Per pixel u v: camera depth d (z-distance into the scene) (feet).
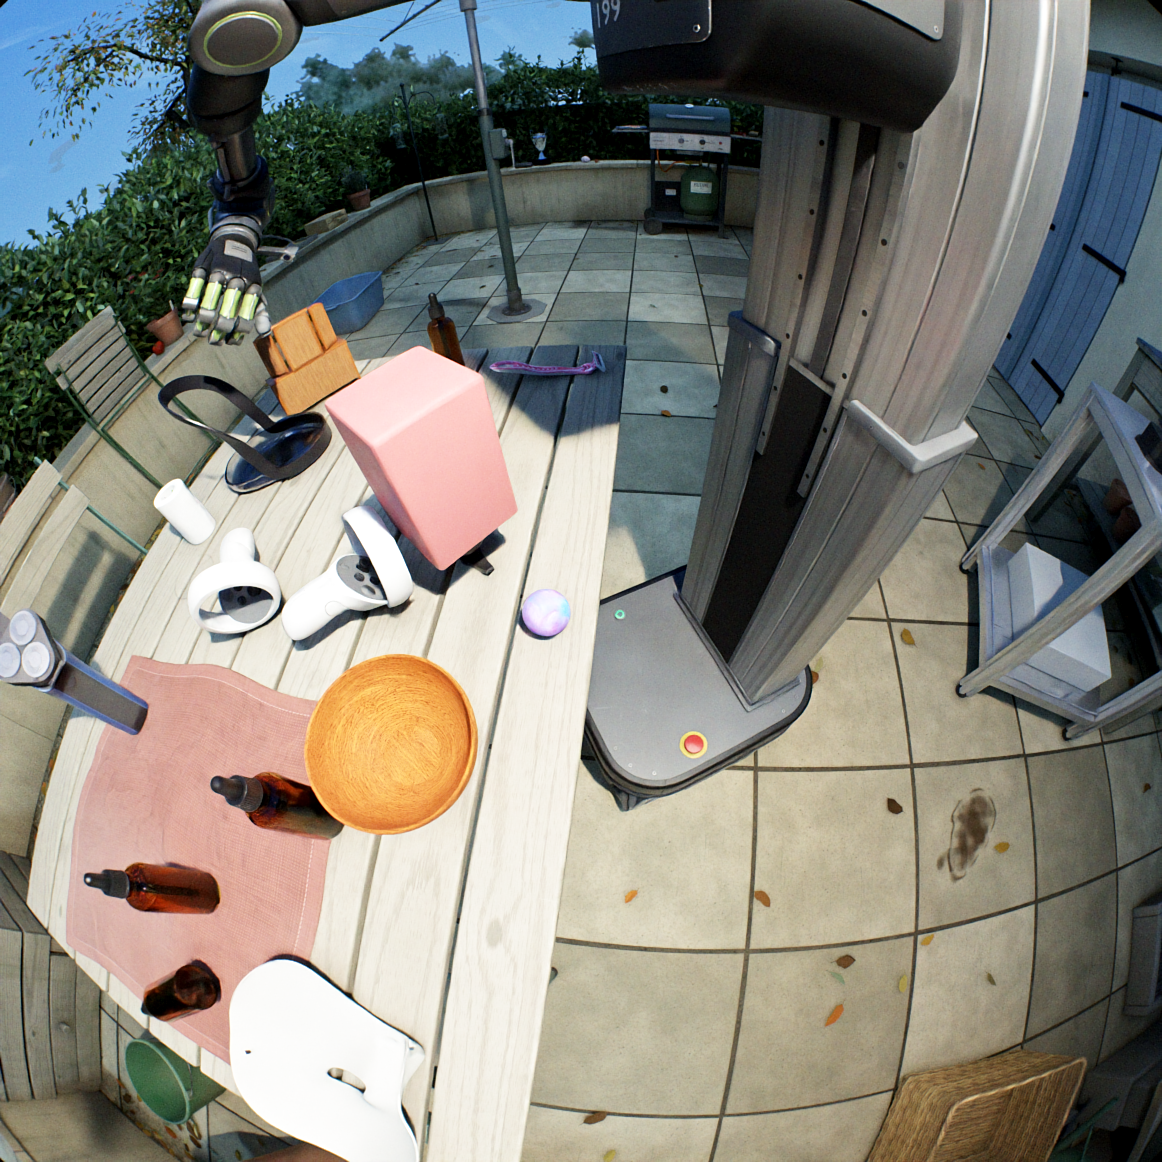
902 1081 1.471
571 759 0.995
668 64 0.392
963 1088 1.052
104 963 0.601
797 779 2.999
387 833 0.759
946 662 3.334
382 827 0.795
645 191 10.096
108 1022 1.583
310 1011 0.639
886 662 3.412
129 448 4.474
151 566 1.454
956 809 2.646
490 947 0.770
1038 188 0.390
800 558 1.622
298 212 8.176
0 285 2.128
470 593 1.260
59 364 2.918
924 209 0.608
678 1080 1.867
